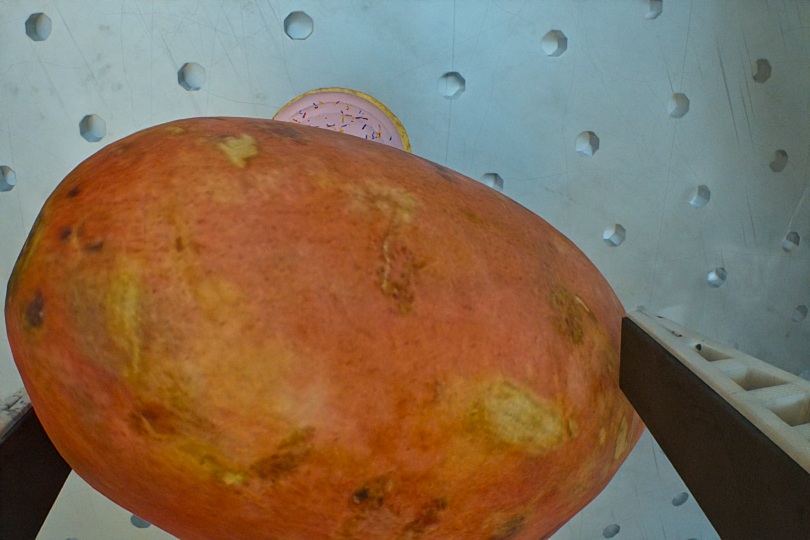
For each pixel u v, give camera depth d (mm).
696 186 314
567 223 314
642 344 99
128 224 73
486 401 92
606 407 108
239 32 263
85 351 72
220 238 75
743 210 322
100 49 257
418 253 90
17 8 245
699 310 343
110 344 72
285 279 78
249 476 79
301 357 79
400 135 256
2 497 80
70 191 78
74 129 269
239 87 272
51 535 354
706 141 305
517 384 94
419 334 88
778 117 304
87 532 355
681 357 88
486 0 269
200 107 273
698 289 338
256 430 78
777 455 63
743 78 294
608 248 322
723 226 325
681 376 86
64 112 265
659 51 285
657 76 290
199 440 76
